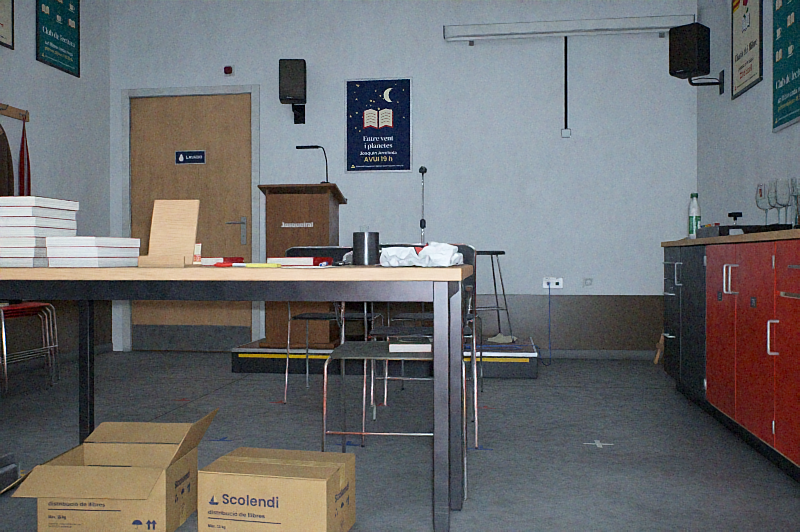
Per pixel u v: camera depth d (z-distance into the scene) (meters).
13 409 3.922
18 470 2.594
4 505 2.399
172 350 6.303
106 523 2.110
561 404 4.023
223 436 3.319
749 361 2.918
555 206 5.855
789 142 3.862
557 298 5.845
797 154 3.757
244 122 6.204
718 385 3.340
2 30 4.984
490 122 5.921
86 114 6.010
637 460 2.913
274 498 2.006
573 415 3.743
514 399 4.167
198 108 6.258
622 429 3.437
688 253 3.879
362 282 1.825
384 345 2.767
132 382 4.764
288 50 6.147
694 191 5.710
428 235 5.995
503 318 5.904
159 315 6.317
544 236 5.868
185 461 2.257
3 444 3.185
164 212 1.995
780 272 2.591
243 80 6.202
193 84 6.262
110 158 6.369
